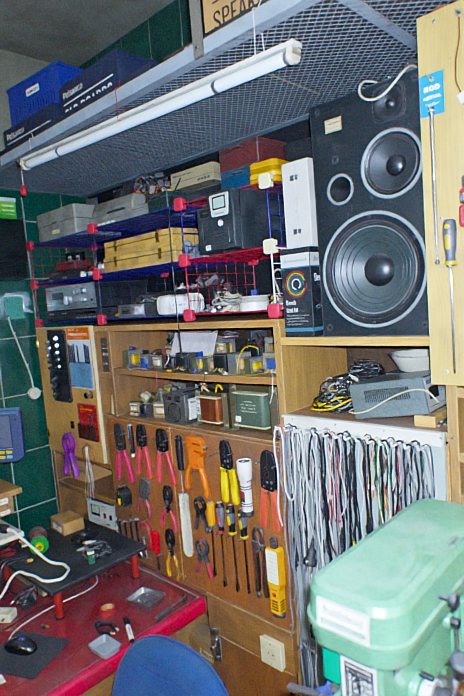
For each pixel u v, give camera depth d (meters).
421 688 0.748
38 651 1.633
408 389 1.273
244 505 1.602
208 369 1.799
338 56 1.317
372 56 1.323
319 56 1.303
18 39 2.314
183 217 2.012
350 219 1.317
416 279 1.223
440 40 1.084
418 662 0.772
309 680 1.564
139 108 1.423
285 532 1.556
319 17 1.116
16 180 2.259
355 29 1.186
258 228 1.531
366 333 1.331
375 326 1.308
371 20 1.144
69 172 2.197
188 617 1.795
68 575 1.845
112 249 2.047
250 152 1.590
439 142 1.111
